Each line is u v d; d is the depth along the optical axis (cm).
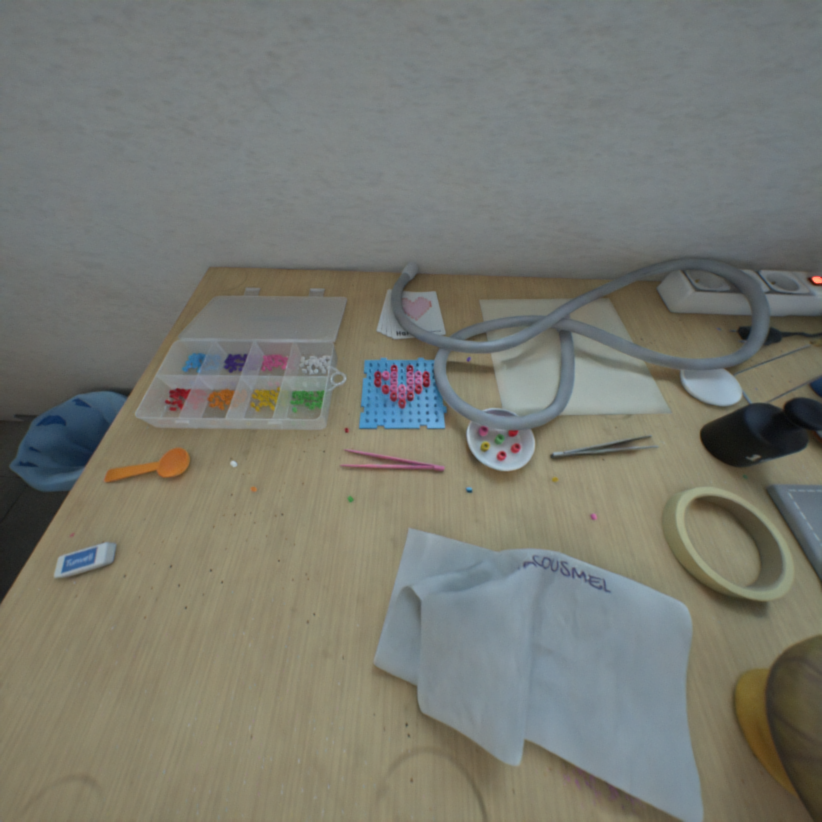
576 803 19.2
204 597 24.8
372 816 18.9
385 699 21.6
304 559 26.3
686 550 25.2
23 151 36.3
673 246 42.7
